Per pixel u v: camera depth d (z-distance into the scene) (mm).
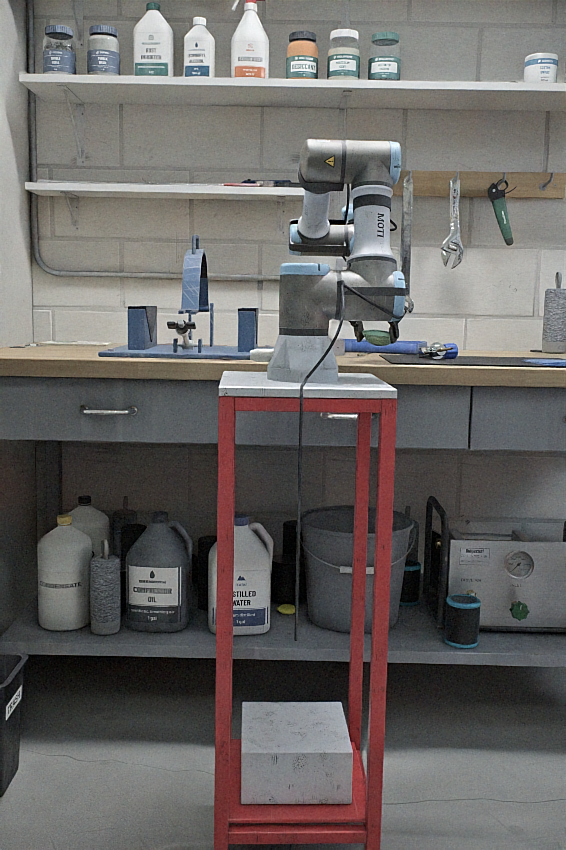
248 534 2114
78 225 2531
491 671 2525
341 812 1556
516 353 2443
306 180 1562
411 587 2322
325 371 1516
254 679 2439
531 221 2520
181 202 2525
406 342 2451
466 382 1884
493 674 2505
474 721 2222
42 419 1952
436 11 2446
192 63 2300
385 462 1440
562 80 2466
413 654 2031
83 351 2152
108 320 2575
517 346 2569
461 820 1798
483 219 2520
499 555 2122
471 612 2038
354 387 1442
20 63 2417
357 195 1550
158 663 2533
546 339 2465
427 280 2546
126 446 2626
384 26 2453
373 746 1507
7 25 2303
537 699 2353
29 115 2482
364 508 1738
